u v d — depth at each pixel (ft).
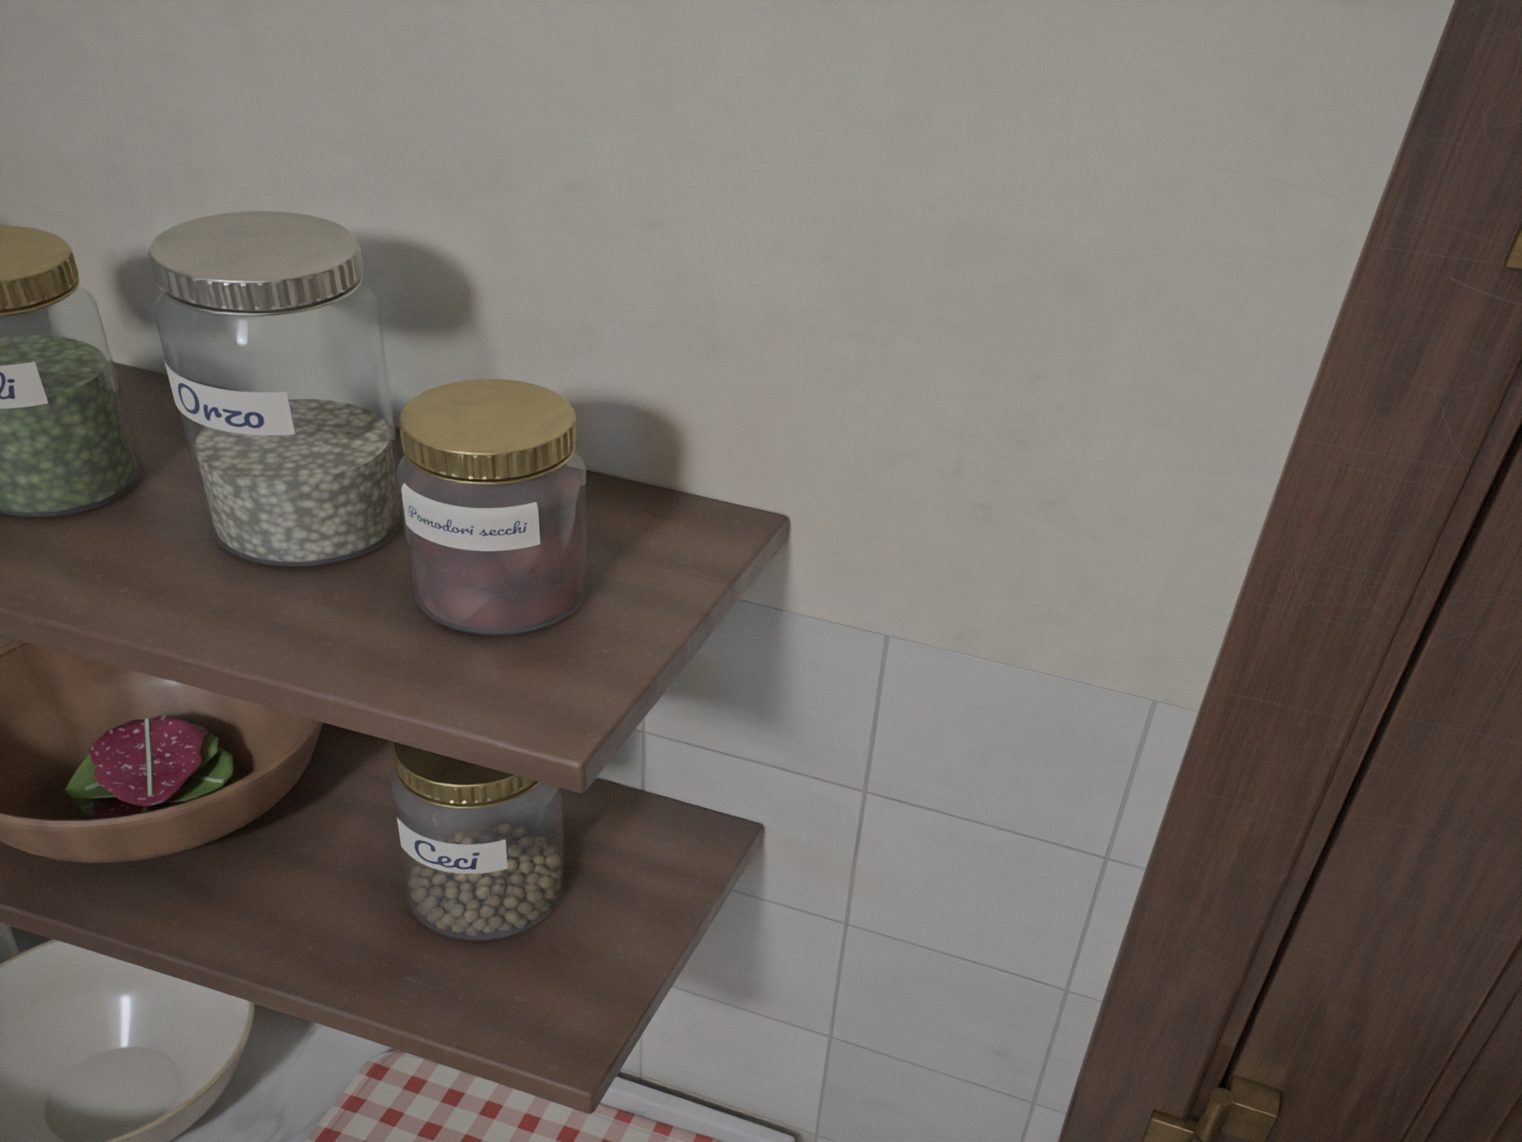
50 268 2.456
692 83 2.361
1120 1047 3.385
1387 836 2.815
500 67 2.459
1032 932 3.320
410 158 2.626
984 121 2.240
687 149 2.433
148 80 2.716
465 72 2.487
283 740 3.408
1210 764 2.792
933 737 3.057
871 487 2.721
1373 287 2.152
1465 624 2.486
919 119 2.271
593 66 2.401
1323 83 2.056
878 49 2.229
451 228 2.687
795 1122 4.125
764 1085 4.068
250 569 2.589
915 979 3.565
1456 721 2.608
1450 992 3.002
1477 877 2.802
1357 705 2.604
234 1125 4.225
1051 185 2.264
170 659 2.399
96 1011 4.399
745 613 3.023
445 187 2.638
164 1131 3.928
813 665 3.048
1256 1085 3.359
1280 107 2.091
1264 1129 3.337
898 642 2.931
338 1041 4.456
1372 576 2.436
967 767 3.077
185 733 3.357
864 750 3.150
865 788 3.220
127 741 3.335
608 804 3.423
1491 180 2.018
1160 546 2.590
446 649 2.432
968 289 2.414
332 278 2.310
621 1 2.320
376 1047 4.444
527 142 2.526
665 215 2.521
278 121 2.674
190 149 2.778
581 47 2.389
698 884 3.236
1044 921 3.285
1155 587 2.646
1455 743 2.637
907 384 2.561
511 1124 4.184
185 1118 3.964
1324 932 3.019
